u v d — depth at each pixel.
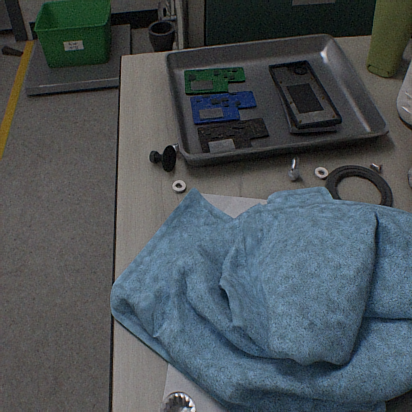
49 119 2.211
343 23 0.896
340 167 0.603
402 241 0.446
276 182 0.601
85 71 2.338
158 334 0.453
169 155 0.614
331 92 0.718
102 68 2.347
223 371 0.411
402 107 0.650
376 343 0.425
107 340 1.464
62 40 2.259
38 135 2.138
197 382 0.434
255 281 0.485
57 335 1.483
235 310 0.426
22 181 1.947
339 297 0.417
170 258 0.527
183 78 0.761
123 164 0.638
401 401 0.416
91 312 1.531
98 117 2.199
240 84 0.742
